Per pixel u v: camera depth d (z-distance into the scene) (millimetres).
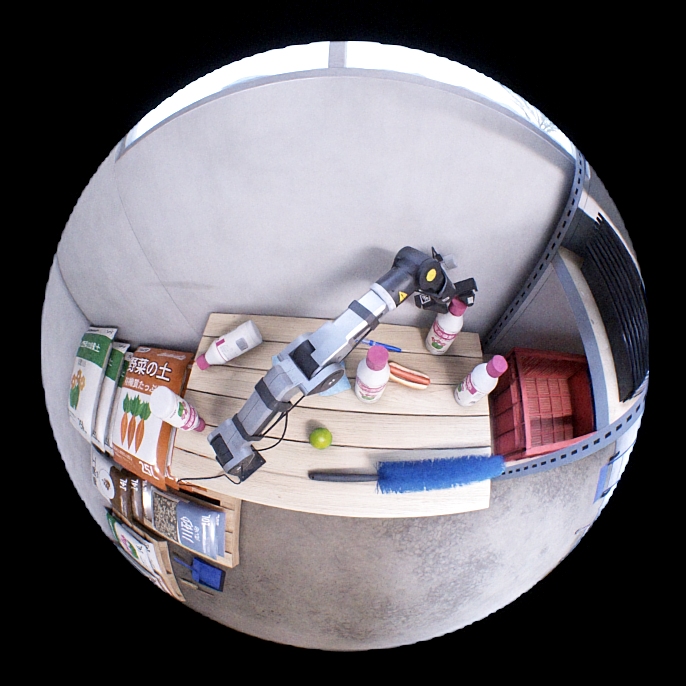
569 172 258
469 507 556
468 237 529
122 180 338
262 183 454
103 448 759
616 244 213
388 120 319
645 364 127
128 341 1183
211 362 714
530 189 366
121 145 201
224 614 655
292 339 797
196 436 641
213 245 606
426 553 1075
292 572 1013
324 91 267
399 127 329
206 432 649
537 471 434
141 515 829
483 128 281
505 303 704
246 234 578
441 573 985
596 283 340
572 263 410
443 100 250
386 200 481
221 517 1018
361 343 793
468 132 303
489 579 877
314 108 303
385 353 541
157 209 473
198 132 309
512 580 789
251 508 1204
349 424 678
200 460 608
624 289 222
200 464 603
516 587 693
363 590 956
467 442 648
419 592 919
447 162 378
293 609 842
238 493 574
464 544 1078
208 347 779
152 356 961
